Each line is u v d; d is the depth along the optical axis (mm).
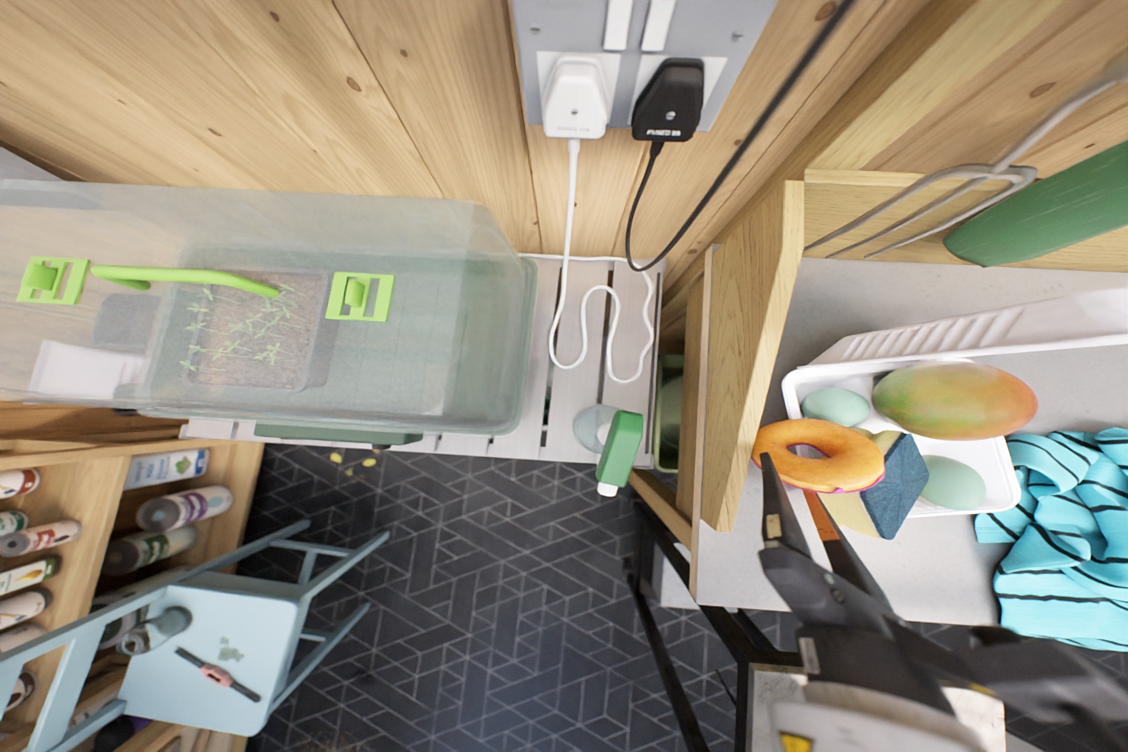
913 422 300
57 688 662
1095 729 113
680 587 934
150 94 291
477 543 1262
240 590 829
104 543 825
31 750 645
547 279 526
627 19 184
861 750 119
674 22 185
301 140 336
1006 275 407
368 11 218
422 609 1233
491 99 276
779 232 281
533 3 181
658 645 808
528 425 494
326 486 1301
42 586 801
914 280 408
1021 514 364
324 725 1185
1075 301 169
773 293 282
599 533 1260
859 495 274
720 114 277
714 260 409
